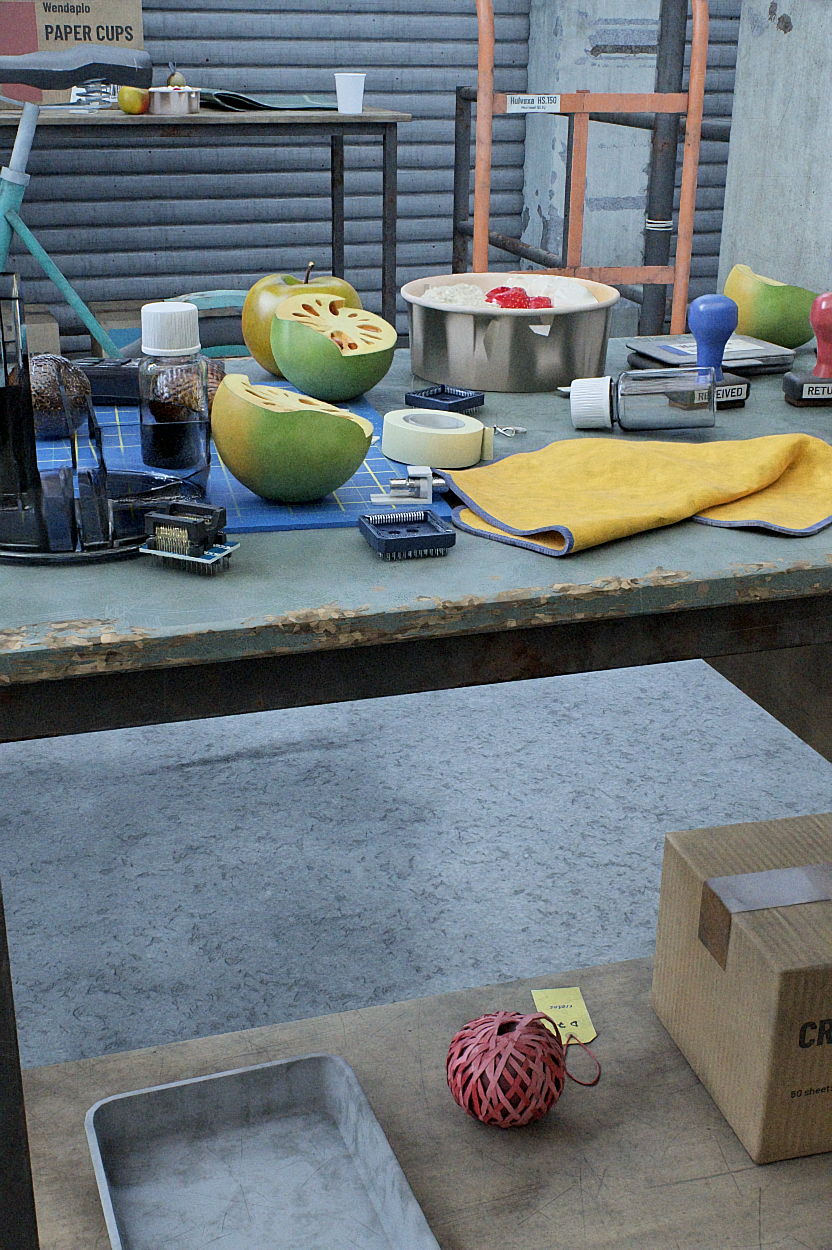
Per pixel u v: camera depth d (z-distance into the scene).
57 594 0.634
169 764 2.176
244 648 0.612
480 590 0.644
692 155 2.500
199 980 1.691
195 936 1.771
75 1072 1.194
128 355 2.162
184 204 4.546
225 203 4.582
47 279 4.516
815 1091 1.092
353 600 0.631
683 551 0.695
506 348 0.972
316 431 0.708
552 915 1.822
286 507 0.739
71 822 2.017
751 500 0.760
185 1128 1.123
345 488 0.770
